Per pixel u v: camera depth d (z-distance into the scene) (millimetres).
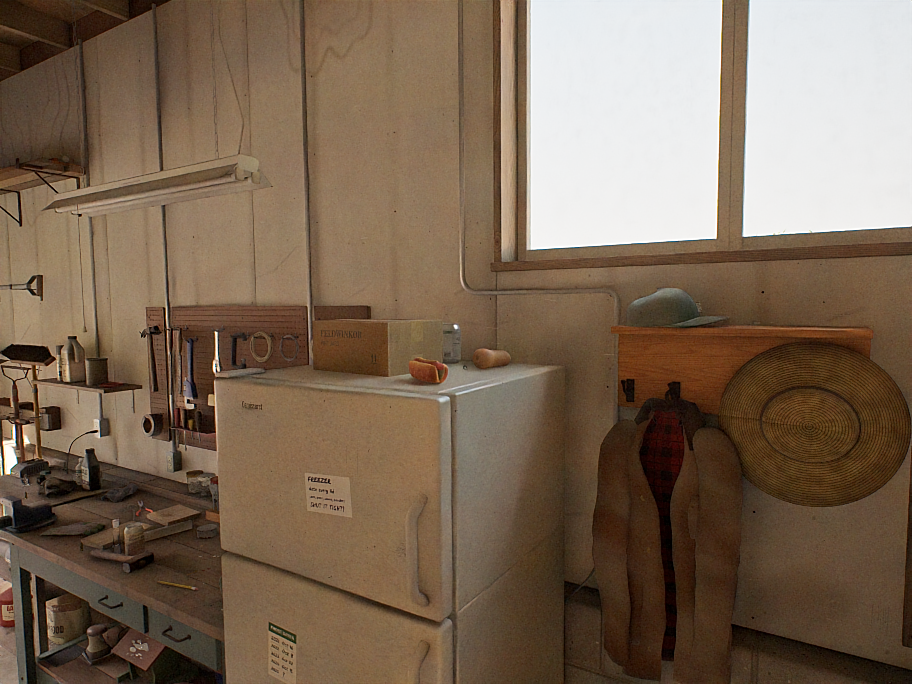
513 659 1486
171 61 2839
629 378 1648
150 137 2972
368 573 1287
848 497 1350
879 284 1428
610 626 1556
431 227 2107
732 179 1691
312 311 2451
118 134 3122
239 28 2569
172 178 2067
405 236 2171
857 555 1490
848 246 1434
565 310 1860
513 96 2002
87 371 3168
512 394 1432
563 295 1860
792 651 1535
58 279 3574
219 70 2657
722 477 1404
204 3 2681
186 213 2858
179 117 2836
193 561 2178
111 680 2486
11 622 3175
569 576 1915
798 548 1559
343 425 1296
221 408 1521
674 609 1625
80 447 3572
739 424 1452
